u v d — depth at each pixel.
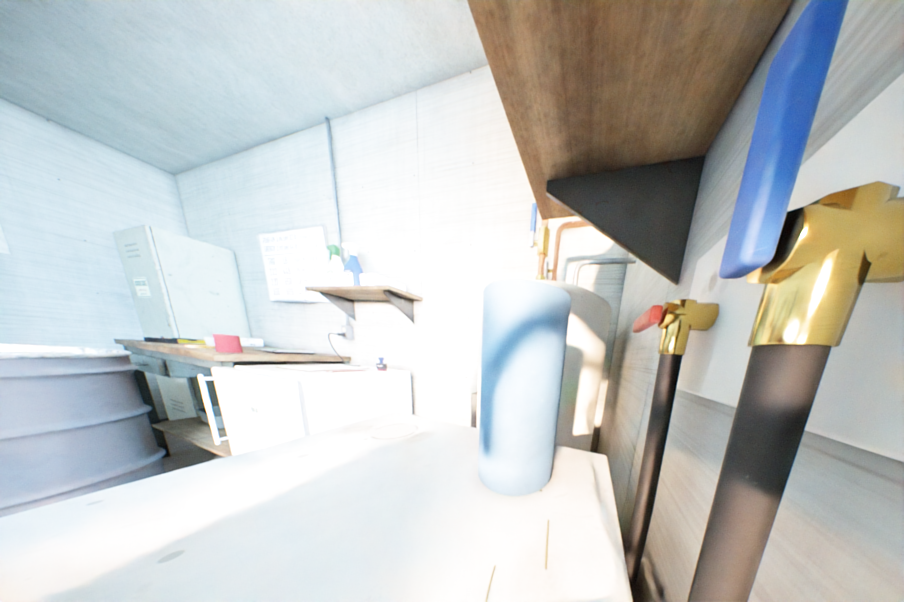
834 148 0.088
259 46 0.913
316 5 0.786
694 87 0.180
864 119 0.079
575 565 0.169
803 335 0.065
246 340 1.598
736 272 0.073
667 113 0.200
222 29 0.871
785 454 0.072
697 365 0.175
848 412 0.071
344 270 1.177
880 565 0.067
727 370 0.136
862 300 0.072
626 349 0.602
